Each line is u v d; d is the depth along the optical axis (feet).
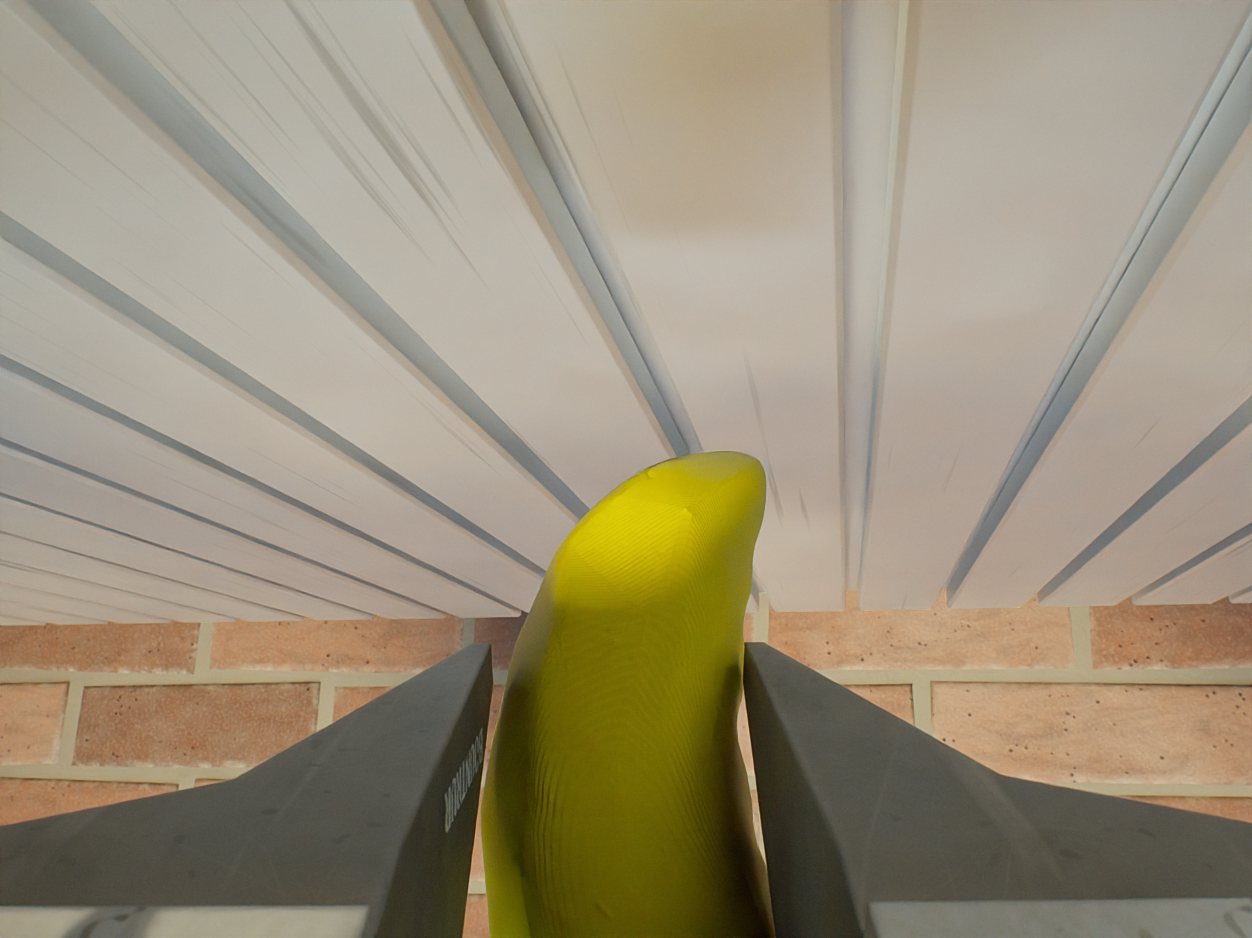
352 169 0.509
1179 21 0.400
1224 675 2.224
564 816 0.343
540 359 0.745
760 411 0.848
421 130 0.477
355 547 1.407
